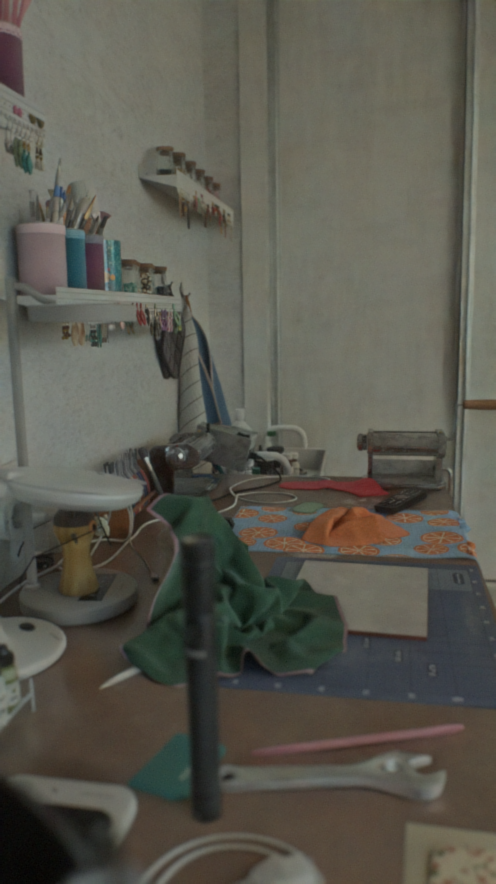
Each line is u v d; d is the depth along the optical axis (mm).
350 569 1128
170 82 1987
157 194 1889
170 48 1979
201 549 534
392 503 1472
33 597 991
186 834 564
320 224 2445
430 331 2450
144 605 1025
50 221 1117
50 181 1260
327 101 2368
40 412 1241
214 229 2448
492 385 2412
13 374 966
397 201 2391
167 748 678
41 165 1010
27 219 1179
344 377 2527
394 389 2506
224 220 2257
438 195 2366
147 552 1257
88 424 1454
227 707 753
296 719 728
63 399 1334
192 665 554
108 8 1510
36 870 277
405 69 2311
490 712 733
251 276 2444
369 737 680
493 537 2505
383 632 902
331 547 1264
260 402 2519
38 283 1099
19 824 285
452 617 960
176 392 2109
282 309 2519
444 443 1640
